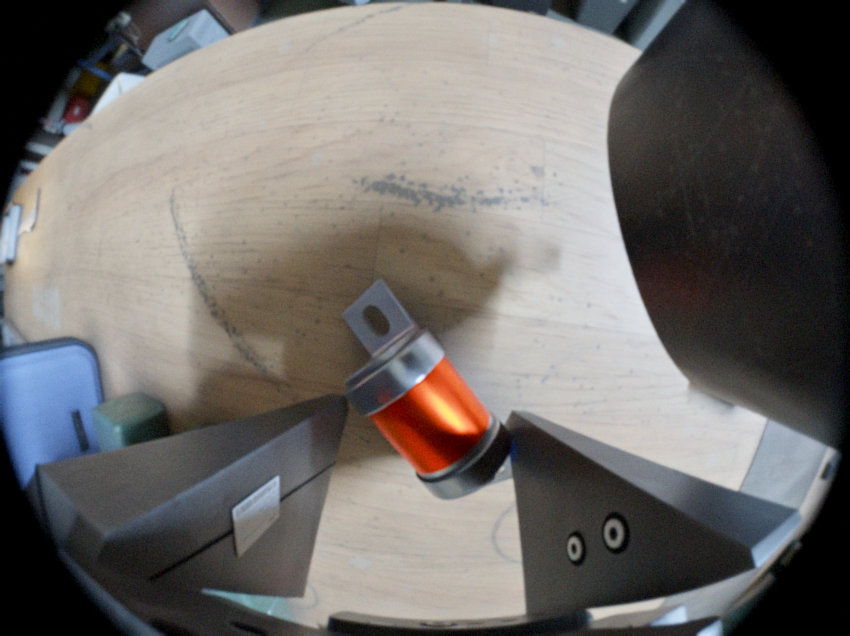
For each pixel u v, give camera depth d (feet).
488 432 0.299
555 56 0.330
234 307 0.407
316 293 0.396
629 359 0.376
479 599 0.444
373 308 0.393
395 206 0.377
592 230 0.362
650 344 0.371
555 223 0.365
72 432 0.324
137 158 0.395
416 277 0.385
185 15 1.574
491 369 0.391
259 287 0.401
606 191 0.354
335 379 0.407
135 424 0.349
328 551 0.449
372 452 0.415
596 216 0.359
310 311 0.399
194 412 0.437
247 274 0.400
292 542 0.167
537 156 0.356
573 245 0.366
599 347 0.378
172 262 0.409
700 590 0.421
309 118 0.369
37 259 0.473
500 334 0.385
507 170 0.362
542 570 0.176
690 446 0.381
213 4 1.613
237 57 0.360
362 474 0.421
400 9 0.335
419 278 0.385
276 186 0.384
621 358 0.377
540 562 0.184
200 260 0.404
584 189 0.356
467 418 0.290
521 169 0.360
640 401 0.381
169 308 0.419
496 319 0.384
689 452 0.383
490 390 0.394
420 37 0.342
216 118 0.377
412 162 0.369
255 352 0.412
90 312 0.447
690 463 0.385
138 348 0.436
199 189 0.392
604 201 0.356
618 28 2.365
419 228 0.378
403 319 0.344
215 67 0.364
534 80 0.341
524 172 0.360
